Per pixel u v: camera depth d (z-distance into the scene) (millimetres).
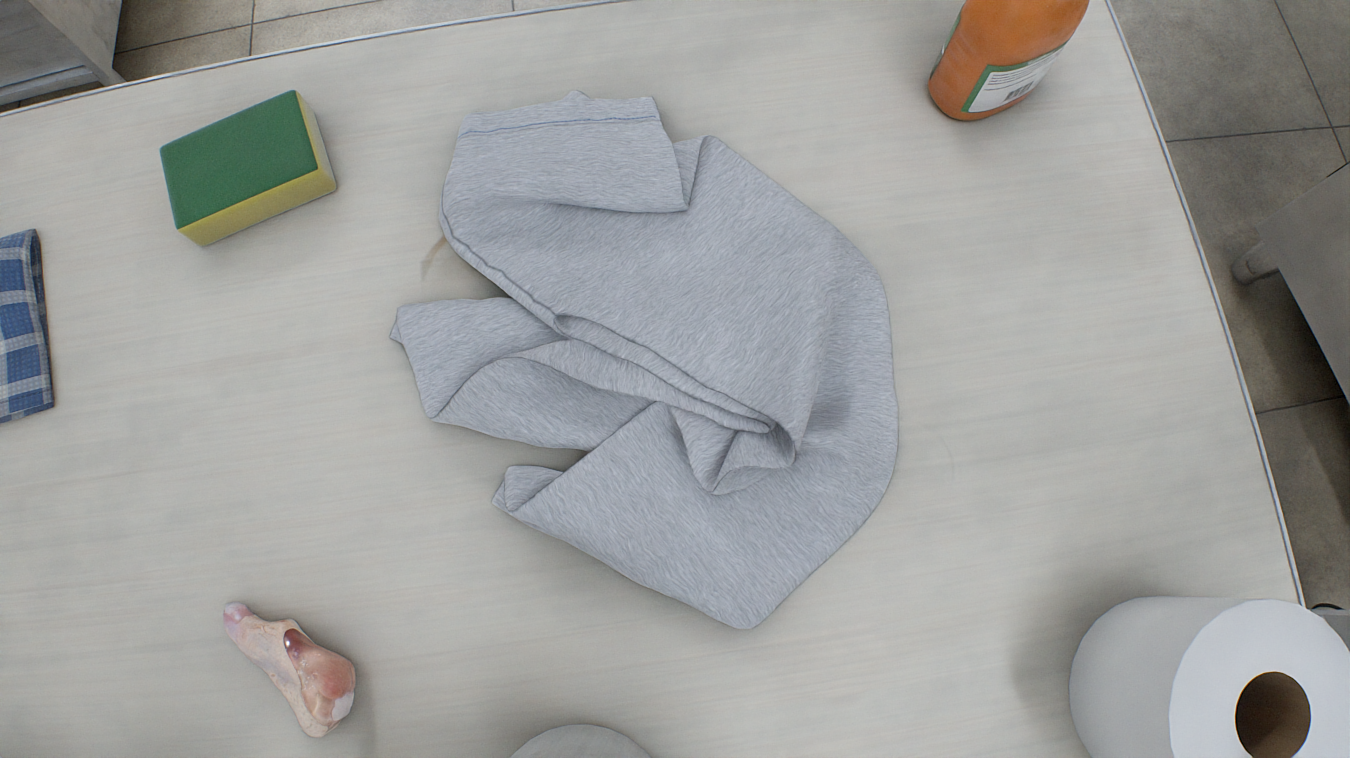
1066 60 520
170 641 422
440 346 456
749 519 429
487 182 454
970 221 488
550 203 480
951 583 432
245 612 414
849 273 448
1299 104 1340
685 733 412
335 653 410
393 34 526
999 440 453
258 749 407
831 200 492
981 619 427
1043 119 508
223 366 464
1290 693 331
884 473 439
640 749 403
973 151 501
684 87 513
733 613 412
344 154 501
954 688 417
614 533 413
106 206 493
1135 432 454
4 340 459
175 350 467
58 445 451
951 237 486
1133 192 494
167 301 475
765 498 436
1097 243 485
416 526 440
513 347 457
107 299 476
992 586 431
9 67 1168
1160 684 333
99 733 407
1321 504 1150
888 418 449
